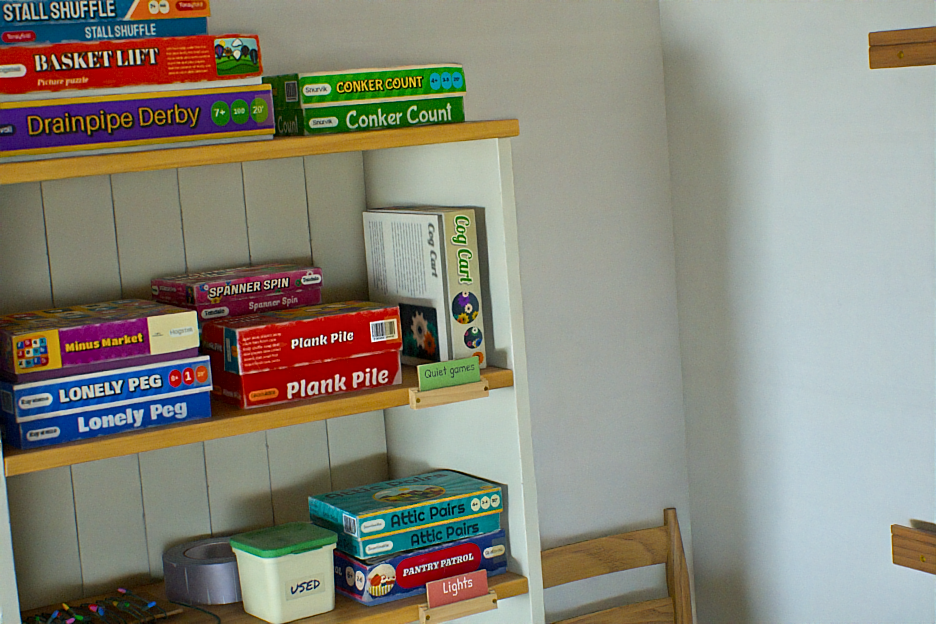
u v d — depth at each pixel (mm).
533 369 2547
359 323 2021
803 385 2456
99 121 1837
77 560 2182
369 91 2021
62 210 2142
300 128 1999
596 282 2593
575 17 2542
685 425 2695
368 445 2382
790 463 2500
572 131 2553
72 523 2175
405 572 2076
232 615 2063
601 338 2605
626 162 2606
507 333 2100
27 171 1773
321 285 2153
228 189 2251
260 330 1961
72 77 1822
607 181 2591
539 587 2139
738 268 2542
